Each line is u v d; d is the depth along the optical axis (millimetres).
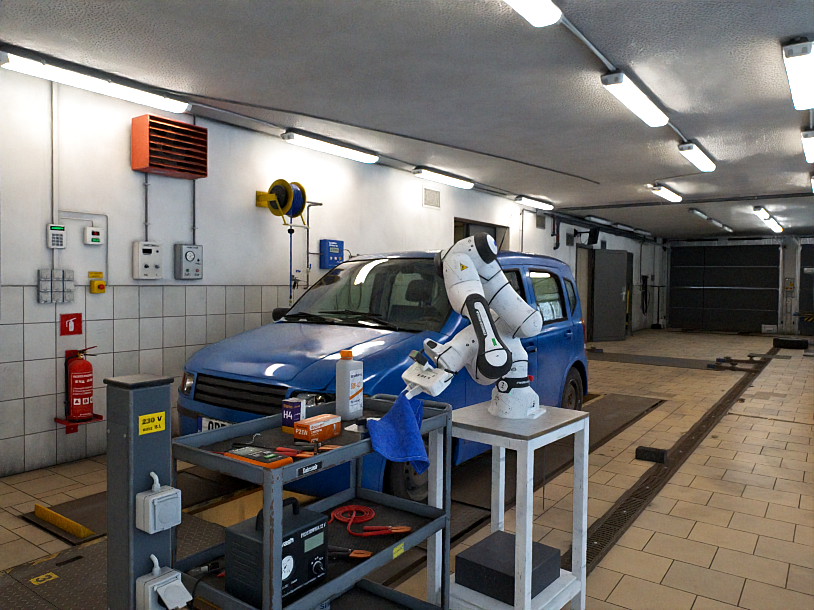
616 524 3220
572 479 3945
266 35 3288
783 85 4012
